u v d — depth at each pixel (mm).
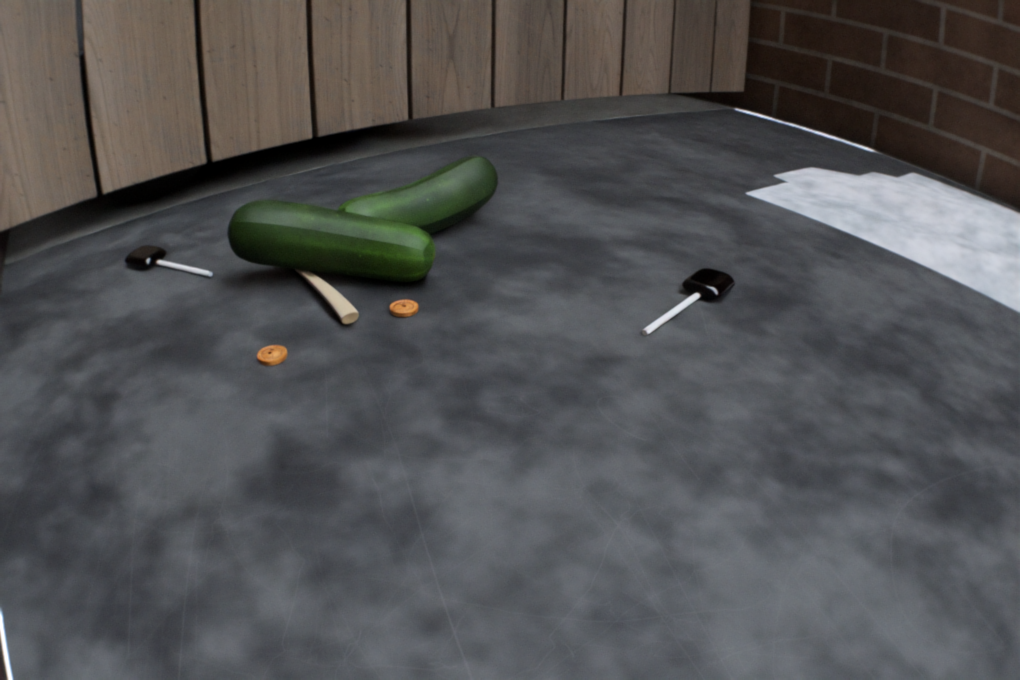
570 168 705
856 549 240
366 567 237
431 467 288
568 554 246
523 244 508
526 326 396
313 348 372
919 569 226
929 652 190
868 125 963
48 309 421
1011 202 787
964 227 565
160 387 335
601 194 625
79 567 221
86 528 240
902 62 858
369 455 293
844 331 401
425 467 288
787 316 417
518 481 281
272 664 196
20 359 358
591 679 197
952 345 391
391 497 271
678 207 601
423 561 241
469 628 215
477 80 773
